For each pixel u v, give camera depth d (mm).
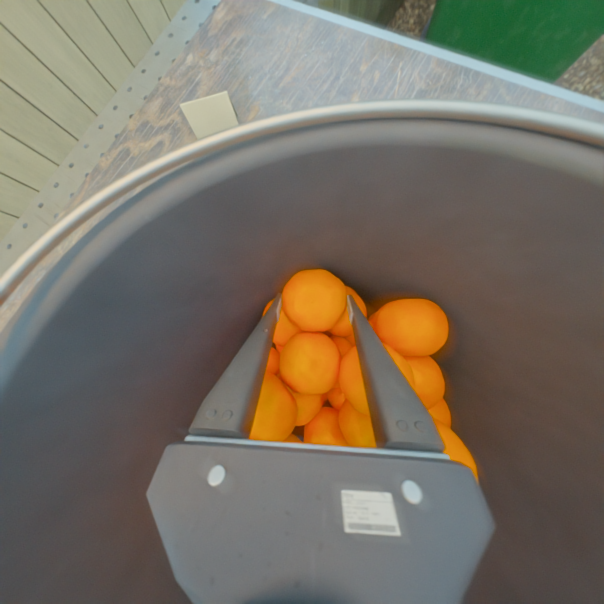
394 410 94
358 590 52
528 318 124
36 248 67
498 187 80
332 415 224
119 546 114
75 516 101
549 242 88
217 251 118
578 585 108
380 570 54
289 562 56
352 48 398
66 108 554
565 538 119
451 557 56
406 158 79
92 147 432
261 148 75
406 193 96
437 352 237
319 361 177
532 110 61
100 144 431
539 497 135
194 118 372
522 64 813
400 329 168
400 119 70
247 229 113
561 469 127
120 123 434
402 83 375
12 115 493
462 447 136
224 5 449
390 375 111
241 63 420
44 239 67
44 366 83
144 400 138
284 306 183
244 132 70
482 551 58
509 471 156
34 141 540
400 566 55
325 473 72
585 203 71
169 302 123
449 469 72
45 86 509
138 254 88
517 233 93
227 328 210
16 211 576
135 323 112
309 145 75
